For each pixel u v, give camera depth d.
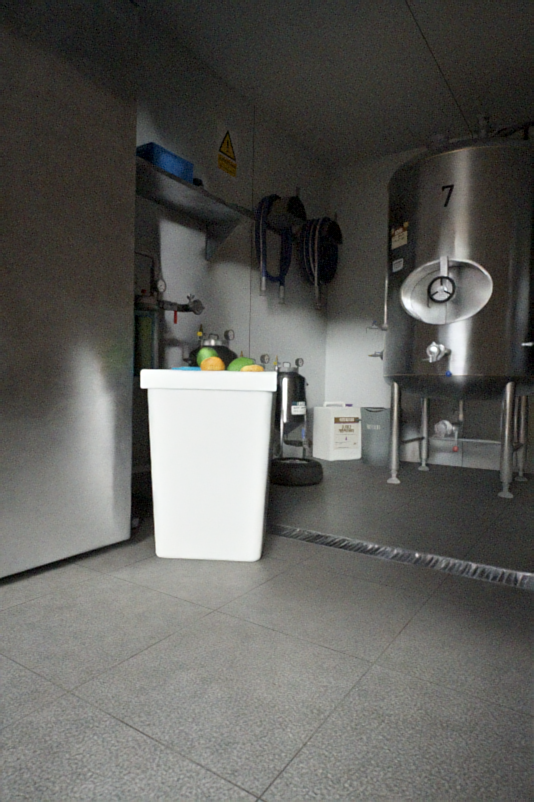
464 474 3.289
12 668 0.954
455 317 2.737
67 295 1.414
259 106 3.272
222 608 1.231
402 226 2.826
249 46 2.697
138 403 2.526
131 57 1.574
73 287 1.429
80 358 1.455
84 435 1.475
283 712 0.843
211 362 1.533
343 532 1.904
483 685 0.933
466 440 3.286
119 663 0.979
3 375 1.270
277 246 3.541
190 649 1.037
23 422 1.318
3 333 1.267
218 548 1.558
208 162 2.906
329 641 1.082
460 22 2.487
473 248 2.568
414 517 2.151
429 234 2.677
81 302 1.452
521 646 1.079
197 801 0.659
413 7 2.396
